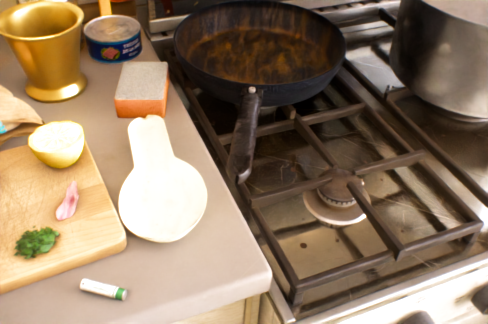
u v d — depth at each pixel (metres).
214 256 0.504
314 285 0.511
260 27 0.864
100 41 0.740
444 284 0.578
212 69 0.764
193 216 0.522
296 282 0.504
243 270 0.493
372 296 0.528
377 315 0.561
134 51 0.771
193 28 0.809
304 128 0.673
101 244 0.488
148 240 0.516
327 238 0.591
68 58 0.655
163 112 0.662
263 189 0.648
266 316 0.560
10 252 0.477
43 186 0.543
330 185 0.616
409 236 0.599
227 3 0.837
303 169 0.679
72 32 0.634
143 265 0.493
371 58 0.906
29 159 0.574
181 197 0.550
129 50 0.762
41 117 0.661
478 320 0.701
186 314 0.480
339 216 0.615
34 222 0.505
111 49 0.748
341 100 0.804
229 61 0.783
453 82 0.677
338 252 0.577
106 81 0.730
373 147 0.720
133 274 0.485
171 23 0.838
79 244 0.487
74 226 0.503
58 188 0.542
